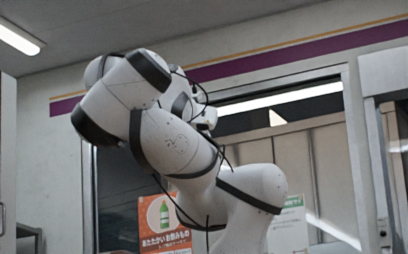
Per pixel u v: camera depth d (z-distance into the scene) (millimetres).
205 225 2043
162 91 1873
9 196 2316
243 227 1948
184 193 1952
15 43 5134
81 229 5197
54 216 5296
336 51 4845
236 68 5064
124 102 1845
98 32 5168
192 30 5214
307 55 4908
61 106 5482
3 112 2362
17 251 5336
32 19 4973
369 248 4504
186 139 1857
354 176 4635
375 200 4544
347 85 4783
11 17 4937
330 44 4870
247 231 1949
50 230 5281
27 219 5367
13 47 5270
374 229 4507
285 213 4768
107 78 1865
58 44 5283
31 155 5479
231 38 5130
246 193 1950
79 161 5326
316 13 4955
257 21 5091
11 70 5584
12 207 2318
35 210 5361
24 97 5618
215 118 2365
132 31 5182
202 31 5213
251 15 5080
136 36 5245
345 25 4866
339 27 4877
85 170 5307
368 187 4577
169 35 5257
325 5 4946
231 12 5032
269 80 4977
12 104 2405
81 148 5356
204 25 5163
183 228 4986
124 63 1865
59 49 5346
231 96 5051
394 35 4735
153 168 1927
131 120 1842
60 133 5435
